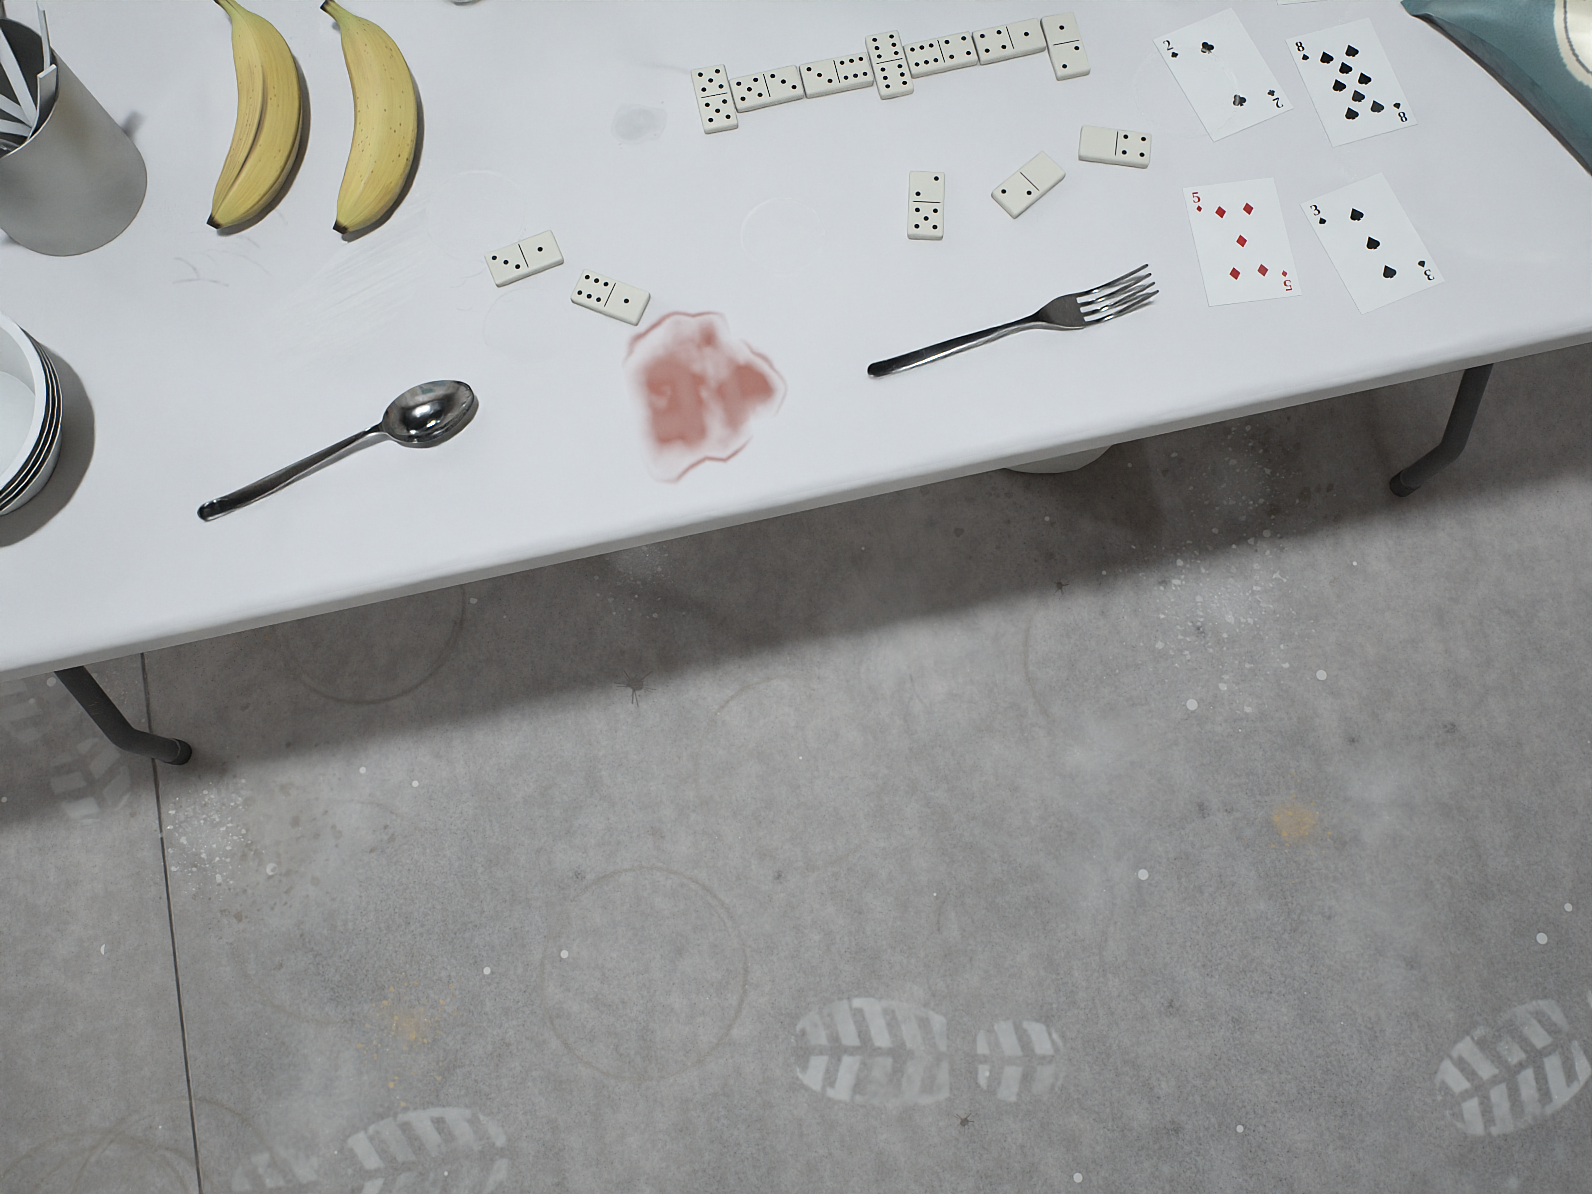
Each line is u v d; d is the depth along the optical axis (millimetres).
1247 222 899
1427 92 924
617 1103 1461
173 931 1509
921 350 872
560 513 849
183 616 833
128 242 893
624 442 860
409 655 1579
